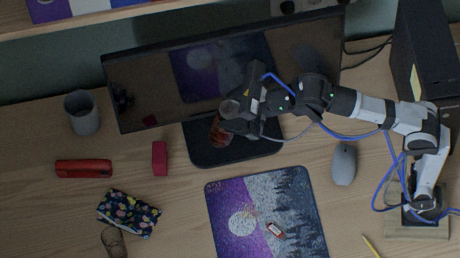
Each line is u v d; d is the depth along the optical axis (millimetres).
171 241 2506
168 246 2500
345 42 2814
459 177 2557
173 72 2329
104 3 1991
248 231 2508
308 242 2488
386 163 2584
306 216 2521
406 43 2463
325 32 2328
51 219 2546
